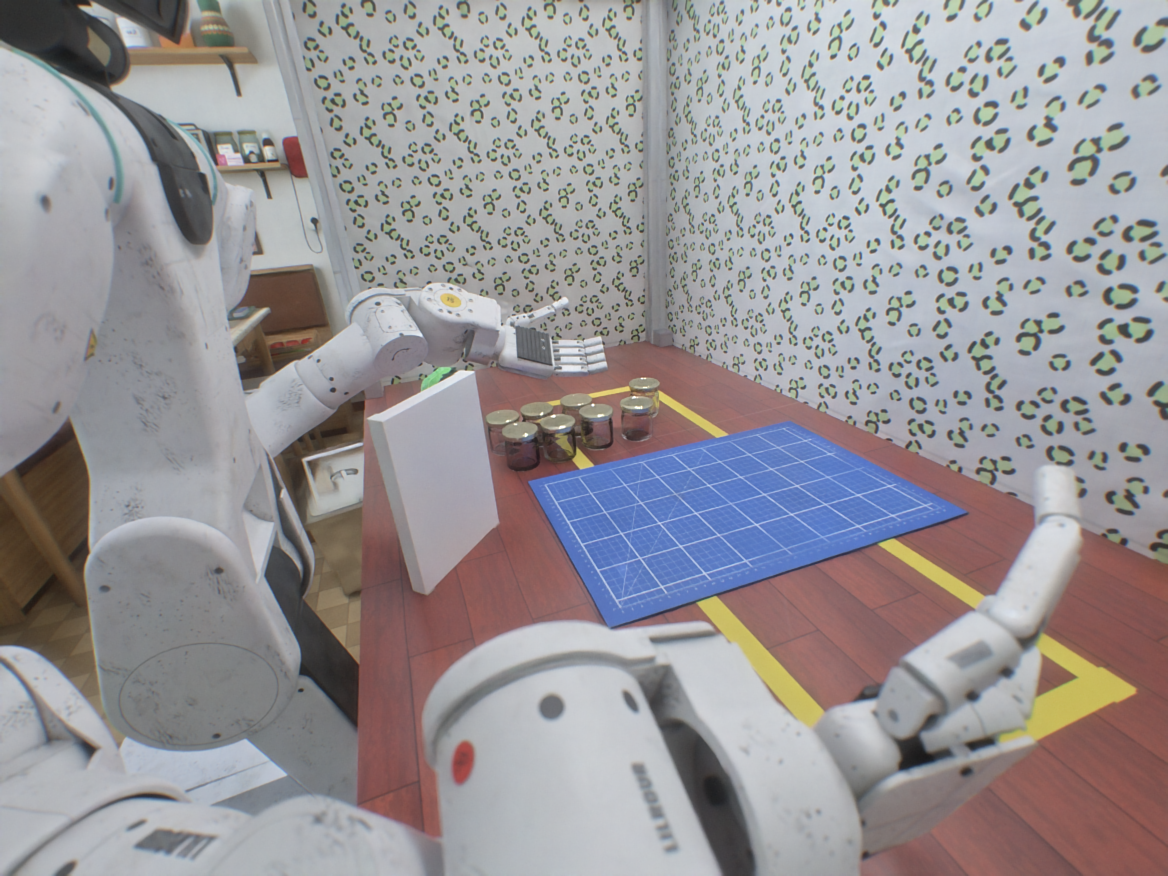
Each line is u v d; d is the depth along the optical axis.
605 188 1.193
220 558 0.444
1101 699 0.386
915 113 0.639
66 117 0.278
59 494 1.960
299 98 0.926
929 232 0.653
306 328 2.956
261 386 0.671
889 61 0.656
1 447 0.227
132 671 0.456
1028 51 0.522
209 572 0.445
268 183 2.672
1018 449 0.609
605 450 0.817
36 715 0.277
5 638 1.641
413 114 1.016
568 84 1.086
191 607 0.452
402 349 0.693
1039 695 0.393
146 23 0.381
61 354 0.257
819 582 0.519
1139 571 0.500
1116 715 0.375
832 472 0.701
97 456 0.430
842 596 0.500
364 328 0.685
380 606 0.536
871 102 0.689
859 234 0.748
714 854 0.195
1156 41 0.440
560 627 0.175
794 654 0.443
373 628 0.508
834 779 0.161
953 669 0.164
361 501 1.596
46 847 0.188
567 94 1.092
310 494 1.659
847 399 0.832
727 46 0.919
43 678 0.285
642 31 1.090
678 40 1.046
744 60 0.888
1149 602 0.465
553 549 0.600
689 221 1.142
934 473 0.685
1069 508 0.193
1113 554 0.523
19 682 0.280
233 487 0.473
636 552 0.579
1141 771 0.340
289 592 0.593
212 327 0.463
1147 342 0.484
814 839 0.149
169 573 0.434
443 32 0.982
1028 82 0.528
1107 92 0.475
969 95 0.580
